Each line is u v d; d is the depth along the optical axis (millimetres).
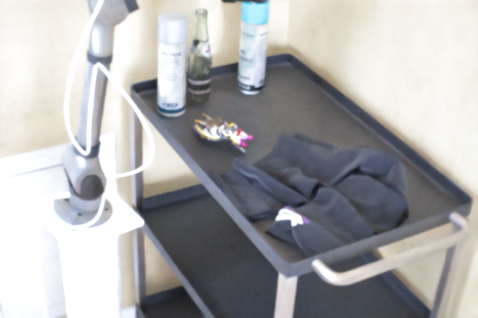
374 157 1725
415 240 1954
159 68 1888
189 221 2168
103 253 1708
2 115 1970
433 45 1745
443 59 1727
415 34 1790
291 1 2214
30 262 2219
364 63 1985
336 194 1650
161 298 2402
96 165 1620
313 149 1779
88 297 1756
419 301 1904
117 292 1803
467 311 1828
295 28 2227
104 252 1709
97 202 1677
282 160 1793
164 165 2291
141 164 2099
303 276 2007
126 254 2382
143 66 2102
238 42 2208
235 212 1605
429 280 1936
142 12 2023
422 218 1650
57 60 1973
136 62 2086
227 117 1945
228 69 2116
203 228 2146
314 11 2126
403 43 1835
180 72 1886
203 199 2253
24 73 1945
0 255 2154
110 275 1753
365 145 1842
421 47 1782
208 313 1853
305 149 1781
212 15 2126
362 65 1994
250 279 1988
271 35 2249
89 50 1528
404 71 1855
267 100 2024
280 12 2226
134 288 2463
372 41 1936
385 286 1988
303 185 1685
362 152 1750
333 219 1622
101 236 1651
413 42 1803
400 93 1886
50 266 2257
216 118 1939
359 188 1701
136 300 2343
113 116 2131
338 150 1791
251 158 1804
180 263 2024
